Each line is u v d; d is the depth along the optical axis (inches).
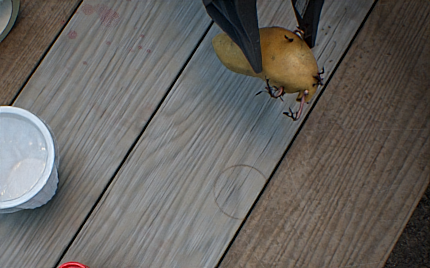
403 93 23.60
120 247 23.11
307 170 23.23
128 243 23.12
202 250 22.88
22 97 24.65
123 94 24.38
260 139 23.61
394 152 23.15
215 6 17.28
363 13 24.40
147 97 24.29
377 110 23.53
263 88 24.03
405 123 23.35
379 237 22.53
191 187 23.40
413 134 23.24
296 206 22.98
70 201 23.62
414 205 22.68
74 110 24.38
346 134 23.42
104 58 24.76
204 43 24.60
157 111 24.16
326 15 24.49
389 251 22.40
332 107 23.68
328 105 23.71
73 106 24.42
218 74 24.28
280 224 22.88
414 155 23.07
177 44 24.67
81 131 24.18
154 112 24.38
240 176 23.36
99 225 23.34
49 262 23.18
